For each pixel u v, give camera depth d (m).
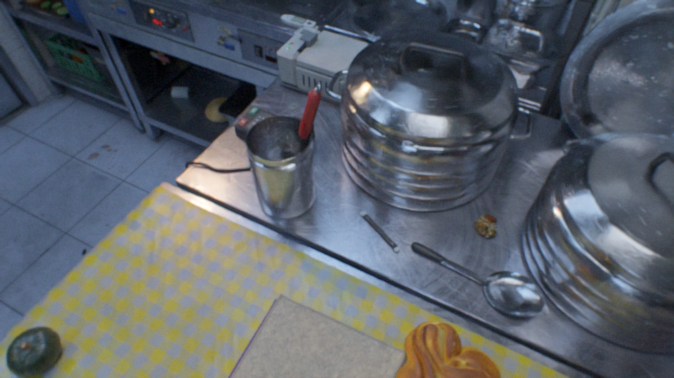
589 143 0.771
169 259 0.819
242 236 0.853
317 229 0.867
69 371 0.690
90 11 1.734
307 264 0.814
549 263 0.746
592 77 0.967
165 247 0.836
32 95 2.418
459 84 0.794
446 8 1.400
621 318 0.671
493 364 0.664
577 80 0.969
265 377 0.682
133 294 0.774
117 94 2.272
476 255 0.832
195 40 1.560
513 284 0.789
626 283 0.635
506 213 0.896
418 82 0.797
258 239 0.849
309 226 0.871
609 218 0.653
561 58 1.751
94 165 2.182
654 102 0.938
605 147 0.747
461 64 0.834
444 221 0.882
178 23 1.535
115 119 2.399
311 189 0.864
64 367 0.694
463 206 0.906
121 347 0.715
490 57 0.861
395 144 0.777
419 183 0.824
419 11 1.354
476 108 0.764
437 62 0.837
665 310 0.618
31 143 2.276
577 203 0.686
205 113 2.085
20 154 2.225
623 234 0.636
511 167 0.977
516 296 0.774
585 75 0.967
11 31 2.224
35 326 0.732
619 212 0.657
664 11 0.852
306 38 1.078
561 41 1.103
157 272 0.802
